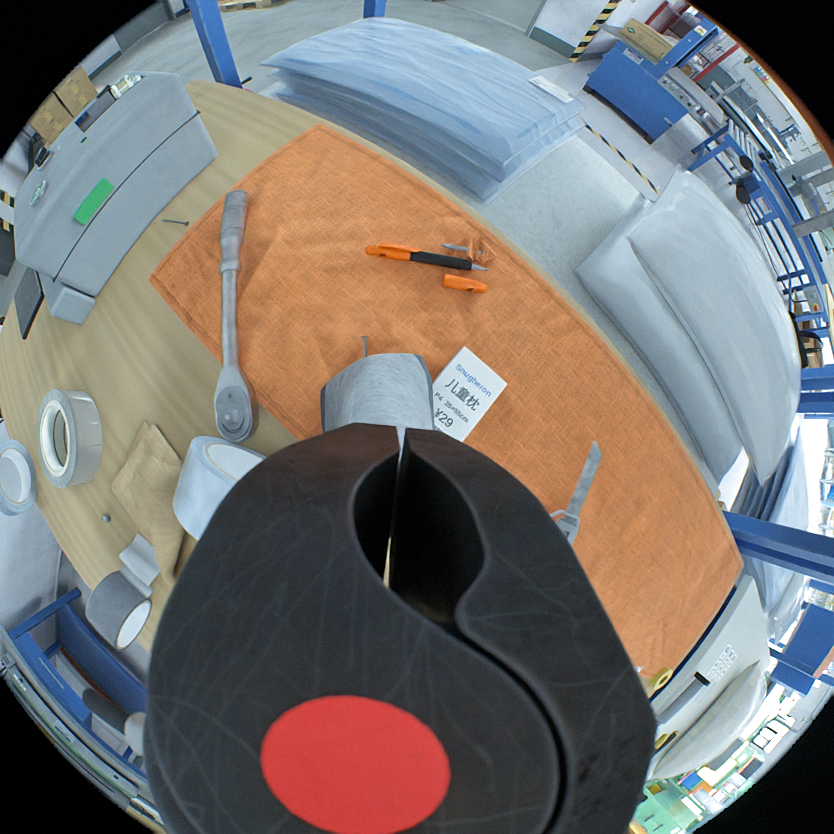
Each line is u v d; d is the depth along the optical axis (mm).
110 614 181
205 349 276
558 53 1218
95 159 110
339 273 293
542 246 452
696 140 1411
